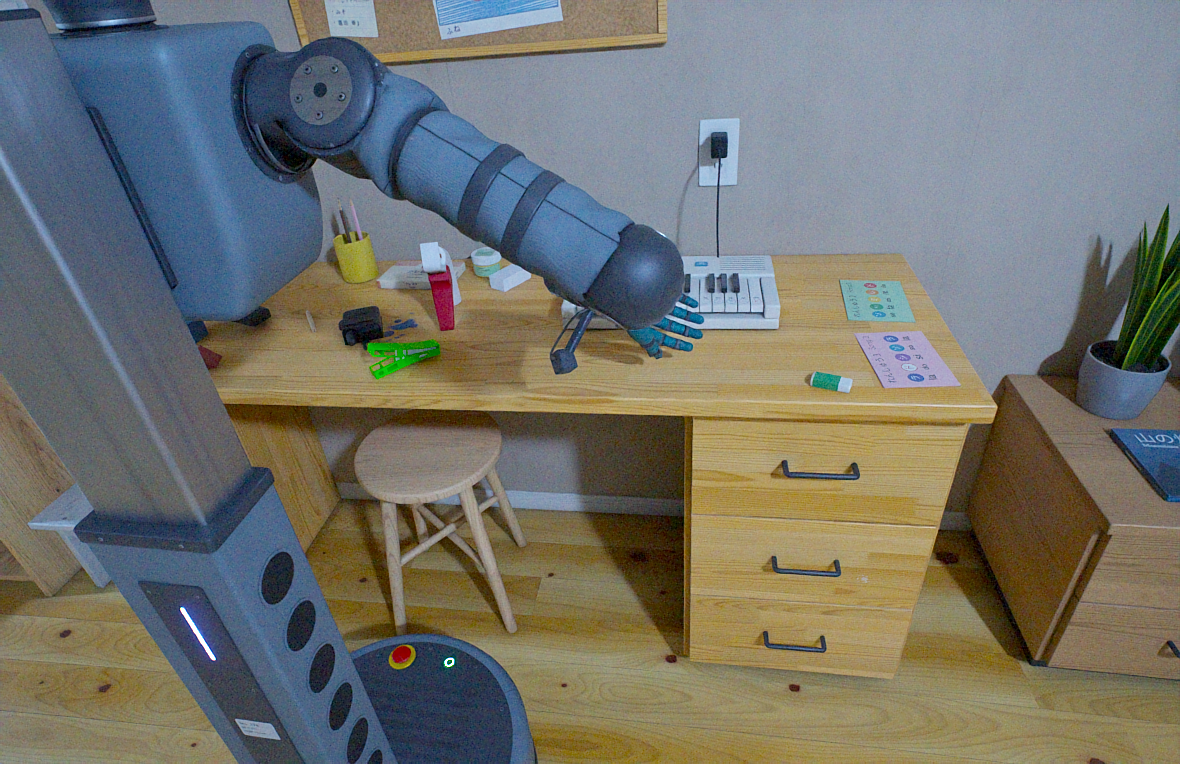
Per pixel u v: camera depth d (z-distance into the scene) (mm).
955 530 1602
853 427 946
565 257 494
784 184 1224
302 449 1692
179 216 514
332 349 1116
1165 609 1110
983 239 1224
